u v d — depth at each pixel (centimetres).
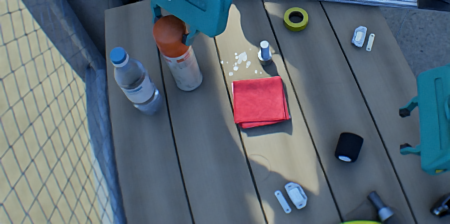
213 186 68.9
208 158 72.6
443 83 62.2
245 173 70.9
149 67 85.5
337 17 94.9
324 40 90.7
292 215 65.4
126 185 67.6
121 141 73.7
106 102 128.9
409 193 67.3
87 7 120.4
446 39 190.8
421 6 93.8
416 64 181.8
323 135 76.1
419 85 66.1
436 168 53.2
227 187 68.9
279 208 66.3
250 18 94.5
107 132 120.8
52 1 102.5
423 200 66.1
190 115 78.5
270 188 69.0
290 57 87.8
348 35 91.6
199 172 70.6
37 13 113.9
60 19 101.1
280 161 72.6
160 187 68.0
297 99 82.4
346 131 76.6
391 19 199.0
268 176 70.6
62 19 109.6
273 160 72.7
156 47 88.9
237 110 77.8
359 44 88.4
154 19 70.3
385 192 67.8
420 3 94.4
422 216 63.9
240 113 77.3
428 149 56.2
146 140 74.3
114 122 76.4
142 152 72.6
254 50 88.9
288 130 76.8
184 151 73.3
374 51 88.8
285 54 88.3
